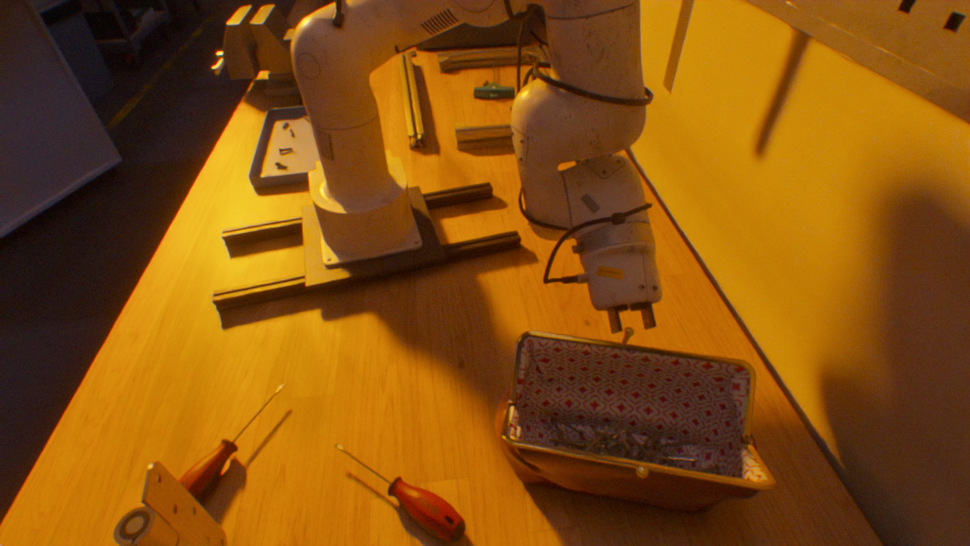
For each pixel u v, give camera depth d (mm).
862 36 367
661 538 427
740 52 585
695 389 450
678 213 771
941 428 383
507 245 700
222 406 526
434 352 575
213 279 669
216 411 521
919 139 380
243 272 679
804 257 511
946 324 372
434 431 502
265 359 570
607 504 448
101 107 3088
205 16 4450
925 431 397
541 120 447
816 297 499
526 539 427
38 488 464
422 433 500
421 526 424
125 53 3779
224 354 576
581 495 454
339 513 444
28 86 2054
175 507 355
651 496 390
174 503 352
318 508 448
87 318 1797
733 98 606
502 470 472
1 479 1365
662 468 360
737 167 610
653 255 507
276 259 698
